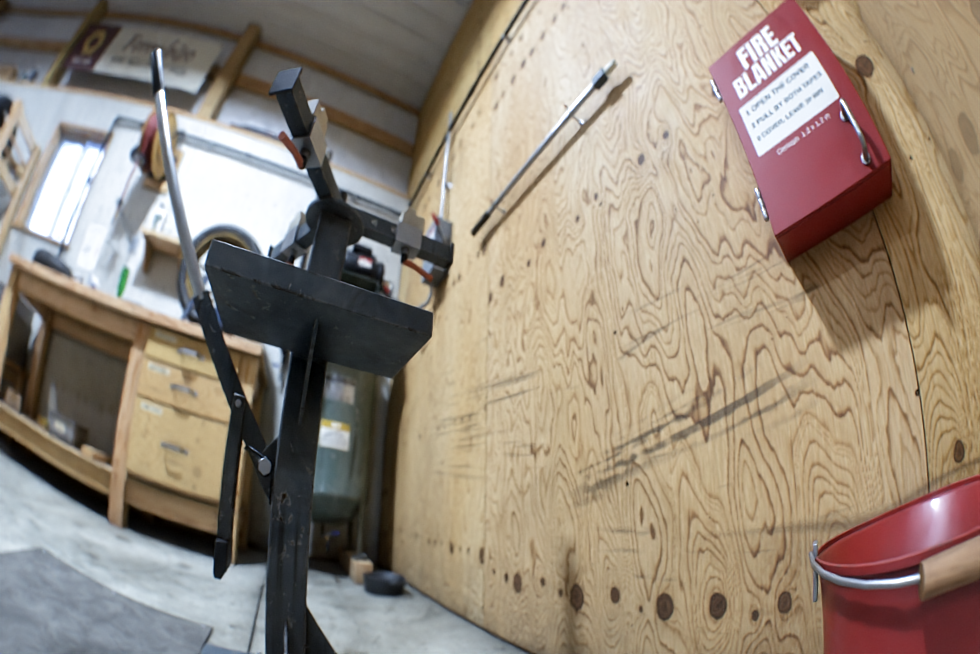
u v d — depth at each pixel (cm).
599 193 94.3
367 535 221.4
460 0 272.4
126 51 170.2
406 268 274.8
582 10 115.0
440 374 173.8
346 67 322.2
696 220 65.5
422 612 122.6
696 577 52.1
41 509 48.3
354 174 285.8
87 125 143.8
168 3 202.7
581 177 102.5
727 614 44.8
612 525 71.8
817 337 40.7
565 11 126.3
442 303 188.5
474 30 244.4
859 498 29.6
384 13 278.8
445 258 87.5
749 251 53.9
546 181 119.4
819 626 29.7
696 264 64.4
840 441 34.6
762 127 44.4
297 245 81.1
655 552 61.0
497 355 128.9
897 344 27.1
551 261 109.5
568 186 107.7
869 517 27.2
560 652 75.4
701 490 55.5
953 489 12.0
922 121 19.4
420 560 158.4
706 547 52.0
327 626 90.8
